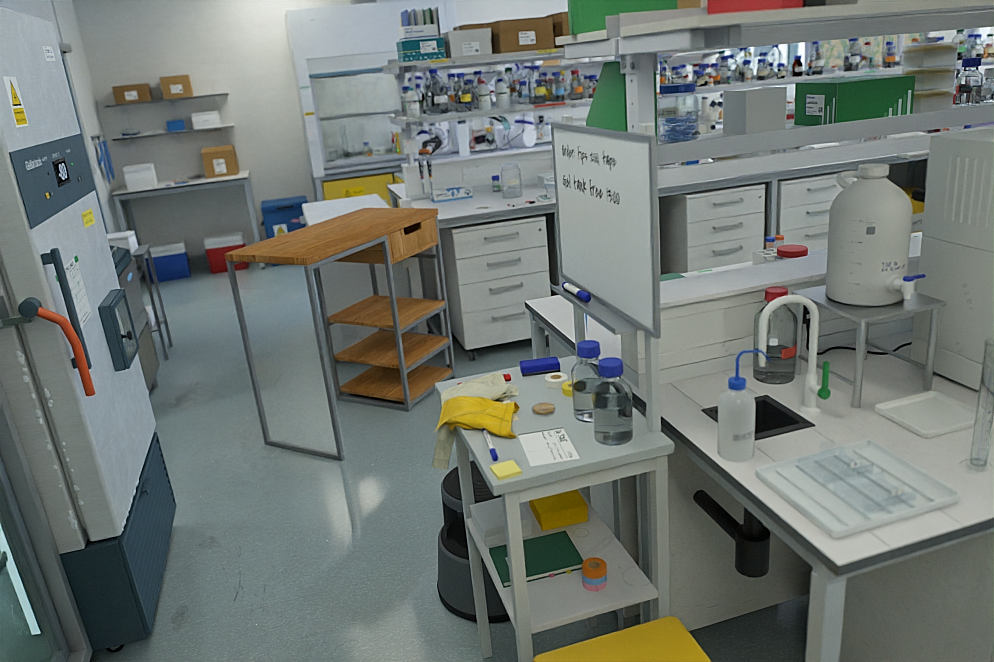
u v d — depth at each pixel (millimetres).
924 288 1784
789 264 2001
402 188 5443
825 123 2089
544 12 7973
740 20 1342
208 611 2602
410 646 2362
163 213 7470
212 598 2667
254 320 5789
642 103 1684
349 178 7186
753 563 1765
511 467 1558
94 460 2172
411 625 2452
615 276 1686
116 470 2330
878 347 1864
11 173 1901
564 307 2544
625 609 2218
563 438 1673
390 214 4019
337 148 7690
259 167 7621
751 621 2331
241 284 6877
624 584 1799
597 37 1729
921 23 1851
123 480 2386
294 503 3227
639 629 1625
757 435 1601
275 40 7318
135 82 7079
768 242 2732
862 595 1851
